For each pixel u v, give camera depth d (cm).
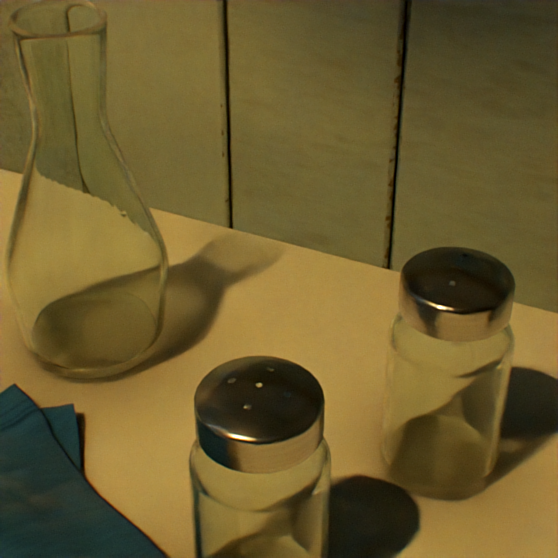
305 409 30.6
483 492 39.2
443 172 53.5
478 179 52.8
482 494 39.1
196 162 60.4
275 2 53.0
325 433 41.7
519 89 49.4
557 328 46.9
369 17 51.1
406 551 37.0
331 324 47.1
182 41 56.7
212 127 58.7
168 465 40.3
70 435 41.0
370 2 50.7
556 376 44.3
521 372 44.5
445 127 52.2
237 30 54.9
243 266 50.7
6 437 40.3
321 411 30.8
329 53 53.1
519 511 38.5
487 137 51.4
